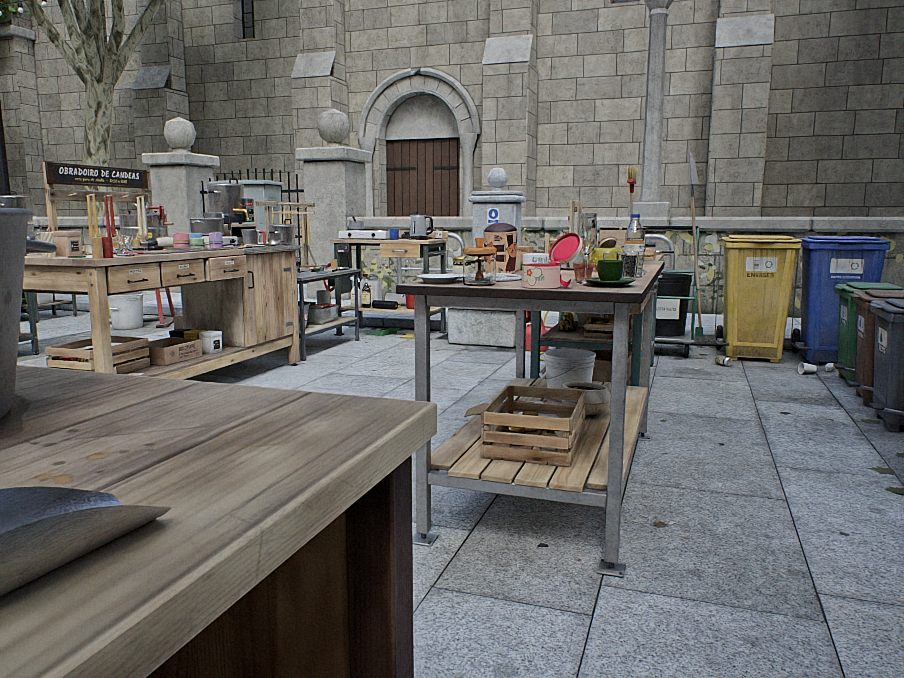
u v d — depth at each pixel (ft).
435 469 7.694
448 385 14.602
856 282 14.989
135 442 1.797
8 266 1.900
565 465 7.424
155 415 2.042
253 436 1.847
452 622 6.063
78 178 12.980
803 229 21.603
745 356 17.033
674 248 20.916
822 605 6.338
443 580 6.766
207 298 14.765
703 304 23.018
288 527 1.389
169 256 12.174
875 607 6.302
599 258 8.617
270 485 1.509
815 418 12.209
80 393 2.296
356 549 2.162
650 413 12.529
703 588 6.622
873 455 10.315
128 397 2.245
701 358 17.406
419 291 6.927
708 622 6.060
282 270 15.749
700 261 22.840
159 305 22.314
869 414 12.459
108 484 1.520
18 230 1.946
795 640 5.803
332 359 17.261
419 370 7.241
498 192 19.392
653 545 7.489
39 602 1.051
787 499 8.715
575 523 8.025
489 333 18.905
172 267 12.322
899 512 8.327
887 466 9.860
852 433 11.364
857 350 13.568
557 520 8.104
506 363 16.804
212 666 2.503
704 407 12.925
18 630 0.980
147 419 2.001
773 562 7.120
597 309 6.565
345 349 18.566
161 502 1.419
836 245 15.893
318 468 1.612
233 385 2.406
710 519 8.133
